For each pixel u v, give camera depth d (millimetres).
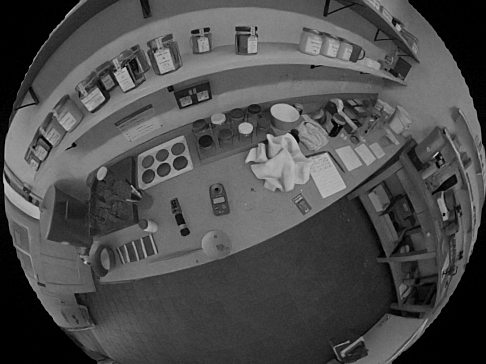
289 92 721
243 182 571
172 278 1070
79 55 133
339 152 641
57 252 507
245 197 542
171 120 595
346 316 781
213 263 1169
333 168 591
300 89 717
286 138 561
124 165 607
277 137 627
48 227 216
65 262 560
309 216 502
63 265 505
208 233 474
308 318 854
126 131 506
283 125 665
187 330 790
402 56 462
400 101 776
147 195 497
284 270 1129
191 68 271
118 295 860
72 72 158
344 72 666
